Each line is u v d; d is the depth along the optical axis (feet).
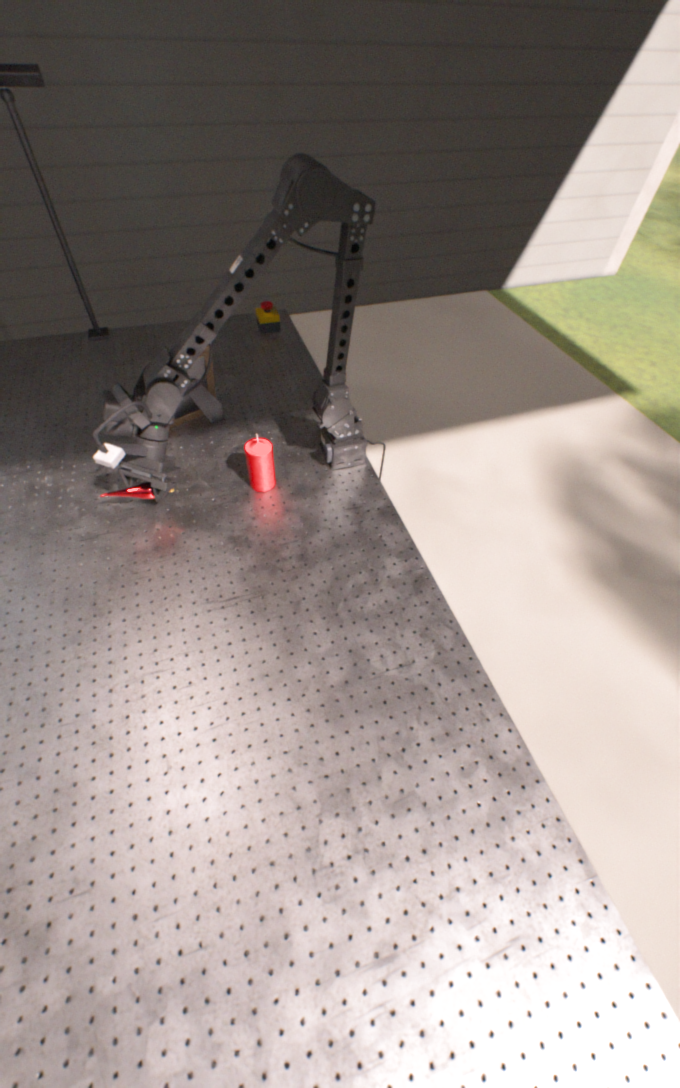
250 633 2.610
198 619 2.655
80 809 2.032
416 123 8.740
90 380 4.173
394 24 7.597
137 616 2.660
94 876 1.883
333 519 3.190
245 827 2.044
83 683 2.393
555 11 8.175
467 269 11.400
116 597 2.730
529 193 10.486
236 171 8.367
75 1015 1.631
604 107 9.645
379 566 2.944
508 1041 1.627
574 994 1.710
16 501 3.194
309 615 2.698
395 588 2.840
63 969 1.705
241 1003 1.664
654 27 8.865
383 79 8.084
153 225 8.559
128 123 7.422
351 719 2.323
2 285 8.475
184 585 2.801
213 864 1.954
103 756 2.173
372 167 9.045
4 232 7.921
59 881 1.869
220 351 4.579
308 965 1.735
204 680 2.426
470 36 8.041
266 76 7.551
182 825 2.007
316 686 2.426
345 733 2.279
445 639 2.629
